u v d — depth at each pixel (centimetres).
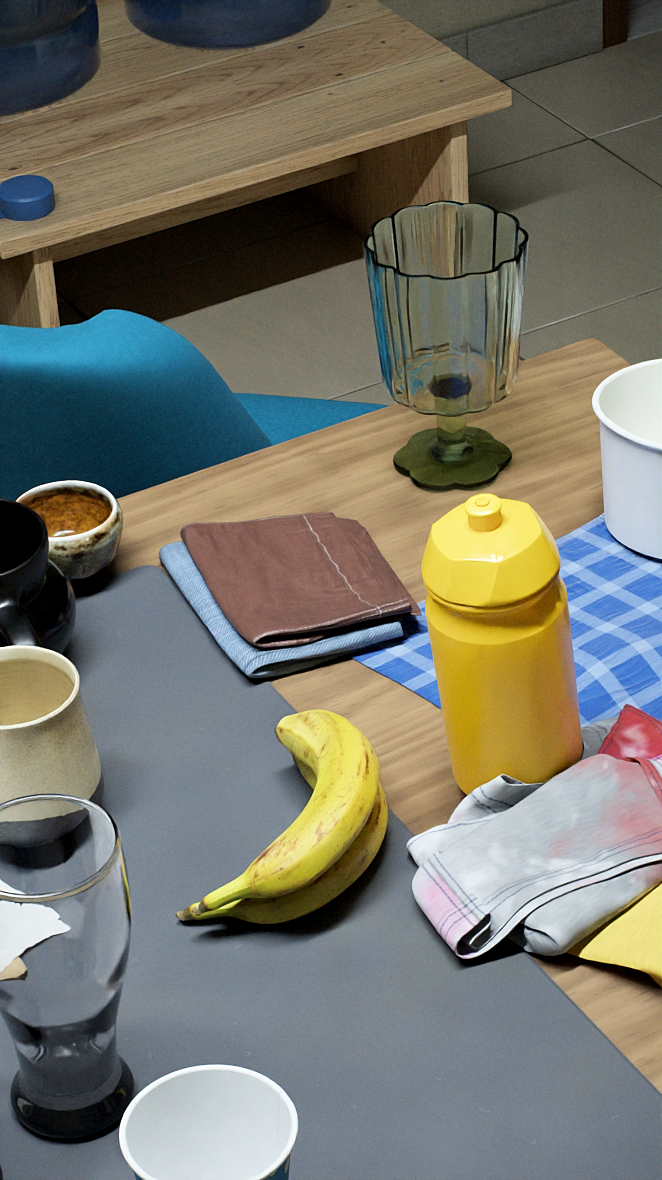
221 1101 131.7
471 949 148.7
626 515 176.4
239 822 158.8
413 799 159.9
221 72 363.9
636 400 180.7
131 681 169.8
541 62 429.0
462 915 148.8
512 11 423.4
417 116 351.1
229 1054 144.2
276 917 150.5
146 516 184.2
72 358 185.8
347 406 249.5
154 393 189.6
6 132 353.1
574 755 156.7
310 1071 142.9
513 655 150.2
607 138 410.4
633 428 181.5
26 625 162.7
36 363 185.6
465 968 148.4
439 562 149.1
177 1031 145.7
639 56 431.7
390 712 166.3
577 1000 146.3
